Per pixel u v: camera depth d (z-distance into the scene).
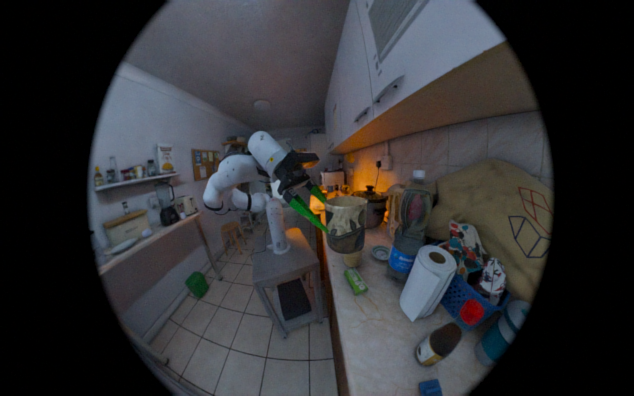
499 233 0.106
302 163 0.239
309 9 0.385
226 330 0.592
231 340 0.530
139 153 0.402
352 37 0.367
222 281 1.089
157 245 0.561
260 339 0.605
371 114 0.385
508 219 0.089
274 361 0.467
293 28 0.525
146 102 0.356
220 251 1.534
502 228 0.101
